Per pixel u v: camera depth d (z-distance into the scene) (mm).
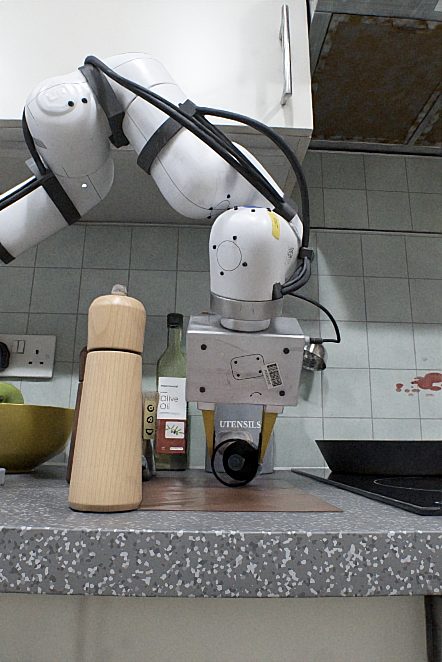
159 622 291
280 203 459
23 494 413
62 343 909
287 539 269
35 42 693
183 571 263
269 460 753
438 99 872
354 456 654
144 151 450
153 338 918
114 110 459
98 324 358
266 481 600
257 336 461
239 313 447
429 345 936
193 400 487
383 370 920
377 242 987
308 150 1034
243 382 479
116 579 260
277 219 435
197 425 881
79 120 445
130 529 268
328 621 295
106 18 709
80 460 333
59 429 667
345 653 290
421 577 266
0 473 473
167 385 804
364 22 713
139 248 963
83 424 342
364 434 889
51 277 940
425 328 945
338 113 927
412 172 1033
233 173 457
